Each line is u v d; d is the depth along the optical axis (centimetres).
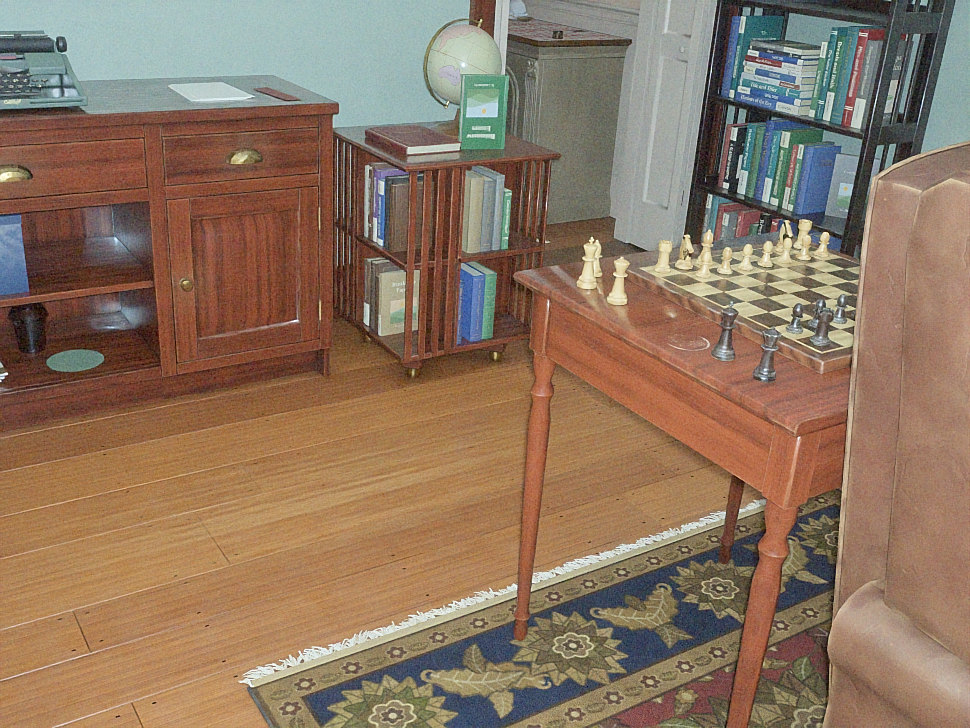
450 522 231.8
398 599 205.3
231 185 258.3
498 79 279.4
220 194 258.5
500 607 203.6
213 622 195.6
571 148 446.7
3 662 182.3
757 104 353.0
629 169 424.3
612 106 450.2
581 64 433.1
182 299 262.6
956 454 101.1
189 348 268.6
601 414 285.8
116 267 265.8
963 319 98.4
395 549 221.0
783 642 199.0
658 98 403.3
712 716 179.5
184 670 183.2
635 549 224.9
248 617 197.5
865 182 322.9
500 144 287.0
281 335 281.8
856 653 113.2
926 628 108.1
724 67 388.7
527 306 310.7
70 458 247.4
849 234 328.3
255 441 260.3
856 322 115.7
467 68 284.9
